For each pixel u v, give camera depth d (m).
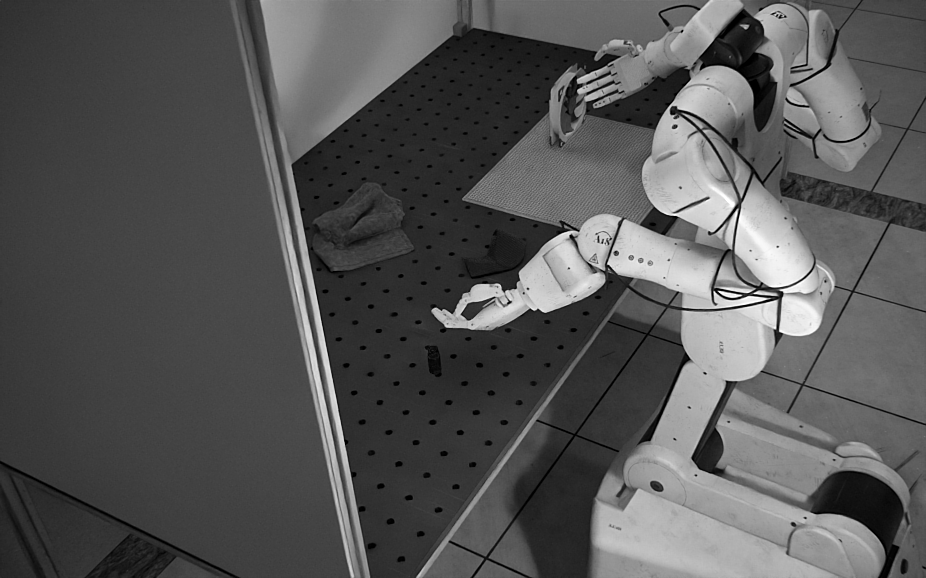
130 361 1.353
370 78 2.600
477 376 1.854
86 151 1.138
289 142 2.395
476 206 2.251
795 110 2.037
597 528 2.131
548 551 2.565
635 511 2.156
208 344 1.237
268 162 1.010
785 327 1.630
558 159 2.367
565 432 2.858
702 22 1.608
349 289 2.062
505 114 2.538
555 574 2.513
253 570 1.522
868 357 3.006
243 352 1.209
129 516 1.633
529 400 1.802
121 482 1.577
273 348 1.174
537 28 2.804
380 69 2.627
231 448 1.350
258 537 1.455
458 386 1.838
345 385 1.857
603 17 2.688
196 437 1.380
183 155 1.059
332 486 1.281
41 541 2.008
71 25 1.030
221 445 1.359
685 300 1.870
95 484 1.629
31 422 1.616
